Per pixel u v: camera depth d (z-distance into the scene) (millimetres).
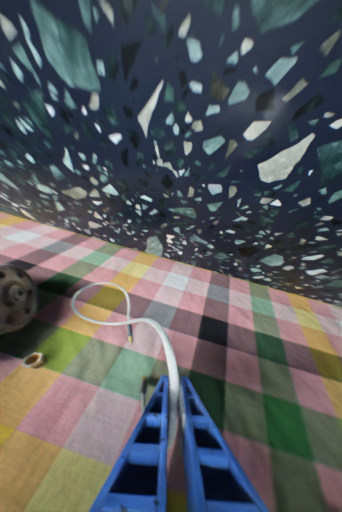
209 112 159
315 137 153
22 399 165
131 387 190
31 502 122
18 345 203
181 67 139
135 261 393
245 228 270
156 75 147
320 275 319
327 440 184
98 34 136
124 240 411
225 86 142
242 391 208
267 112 148
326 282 332
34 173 296
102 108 181
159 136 189
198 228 301
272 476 155
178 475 145
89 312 259
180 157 202
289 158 173
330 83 125
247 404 198
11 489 124
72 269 331
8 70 175
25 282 210
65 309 255
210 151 188
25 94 190
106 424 162
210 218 272
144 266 384
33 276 297
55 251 367
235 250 325
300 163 174
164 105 164
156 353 227
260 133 162
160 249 400
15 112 211
